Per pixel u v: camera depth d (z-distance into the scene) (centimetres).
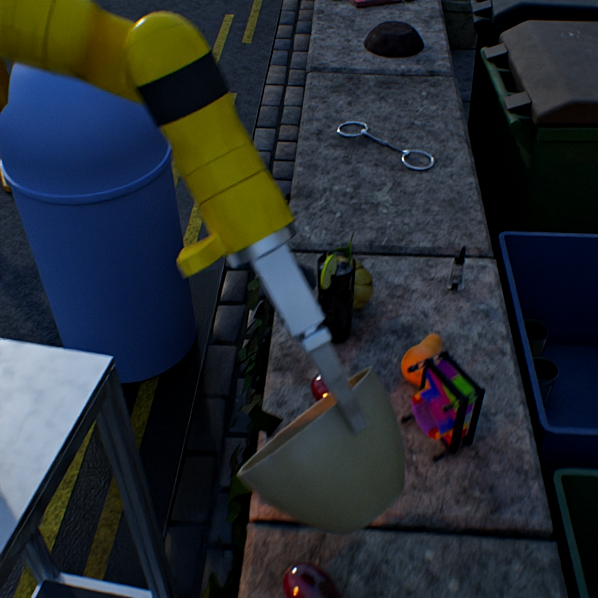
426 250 143.8
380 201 155.4
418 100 189.5
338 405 69.6
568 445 125.1
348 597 91.5
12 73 184.4
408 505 101.1
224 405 236.0
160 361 241.8
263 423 111.1
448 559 95.1
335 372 66.5
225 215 62.9
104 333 226.2
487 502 101.5
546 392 163.3
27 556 167.5
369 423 70.8
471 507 100.9
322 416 68.9
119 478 135.9
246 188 62.7
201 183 62.8
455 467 105.6
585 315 176.7
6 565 95.3
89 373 115.7
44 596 163.3
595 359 179.8
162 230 214.4
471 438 107.0
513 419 112.3
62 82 180.5
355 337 125.0
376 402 72.5
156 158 201.0
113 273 211.0
